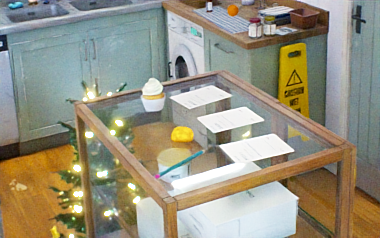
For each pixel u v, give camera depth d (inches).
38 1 209.29
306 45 168.57
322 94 175.37
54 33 190.66
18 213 167.72
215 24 175.87
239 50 166.05
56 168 189.36
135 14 200.55
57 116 198.24
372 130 161.61
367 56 158.55
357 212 160.86
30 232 159.45
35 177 184.96
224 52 174.12
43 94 194.40
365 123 163.58
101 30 196.96
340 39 166.58
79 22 193.19
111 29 198.32
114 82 203.77
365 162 166.07
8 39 185.07
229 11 180.80
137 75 206.70
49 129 197.85
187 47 193.61
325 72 173.82
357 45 161.14
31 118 194.69
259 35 162.22
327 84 174.82
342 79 167.41
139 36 203.45
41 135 197.20
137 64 205.69
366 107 162.17
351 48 163.61
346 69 165.63
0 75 186.76
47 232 159.14
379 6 151.68
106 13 194.98
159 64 209.02
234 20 178.24
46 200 173.08
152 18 203.92
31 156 197.14
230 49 170.21
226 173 68.51
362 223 156.36
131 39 202.50
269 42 162.52
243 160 60.17
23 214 167.18
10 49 186.08
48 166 190.72
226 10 188.34
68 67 195.69
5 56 185.97
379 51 154.38
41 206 170.39
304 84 169.28
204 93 75.65
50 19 187.97
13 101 190.51
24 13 202.16
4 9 202.23
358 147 167.72
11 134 192.88
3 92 188.46
